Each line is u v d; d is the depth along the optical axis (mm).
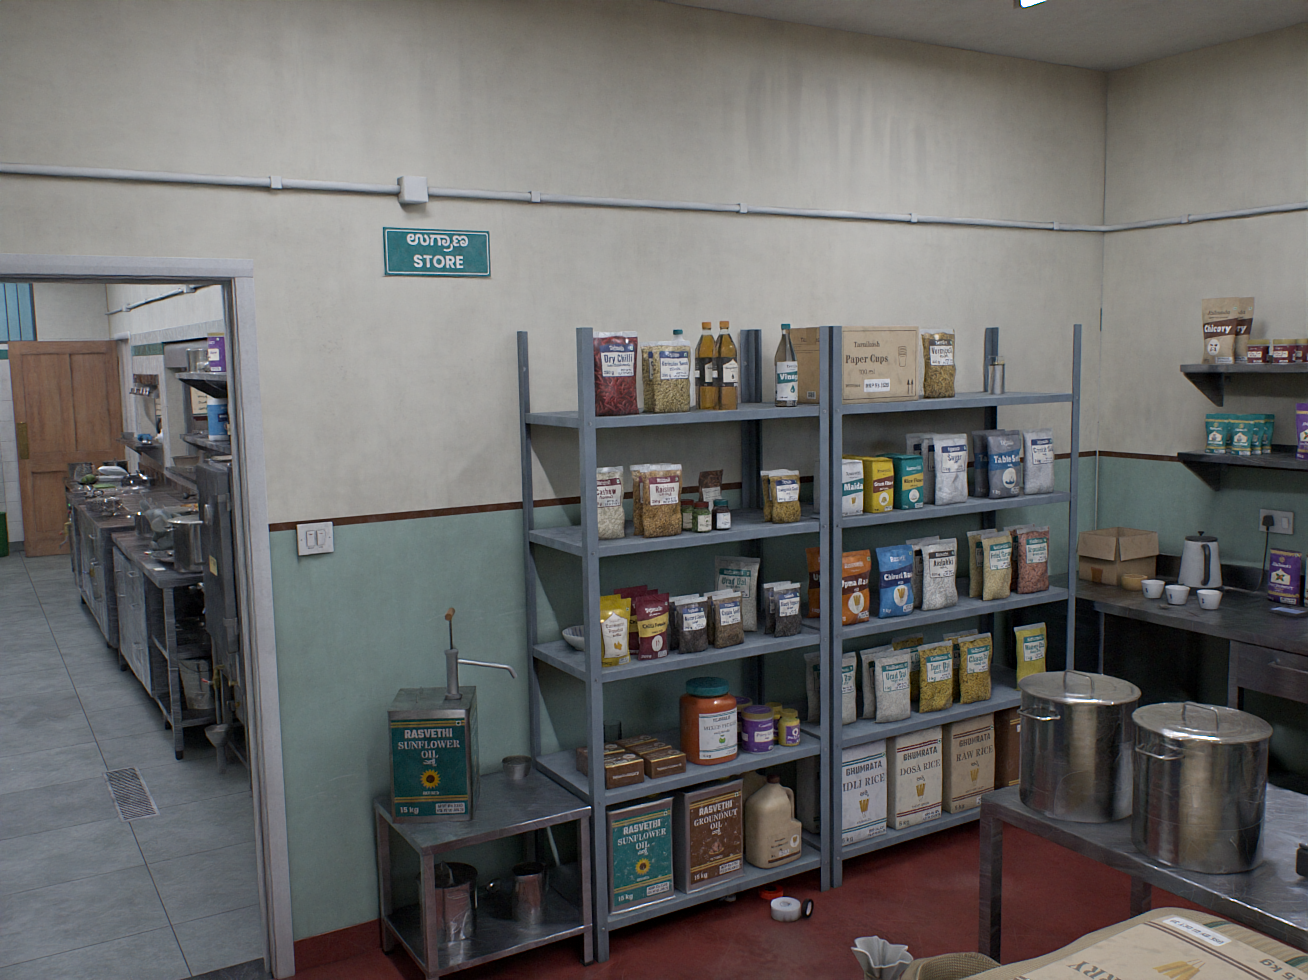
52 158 3043
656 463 4069
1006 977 1950
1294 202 4402
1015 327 4909
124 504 8041
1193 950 1994
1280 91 4415
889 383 4049
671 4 3933
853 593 4042
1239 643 4056
